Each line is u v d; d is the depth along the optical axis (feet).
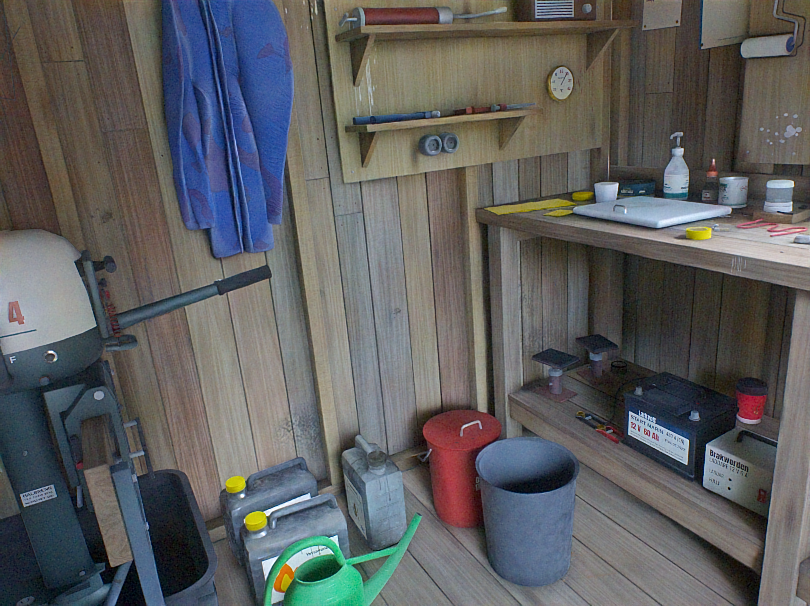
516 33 6.095
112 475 3.398
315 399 6.484
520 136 6.686
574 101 6.923
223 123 4.876
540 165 7.169
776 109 5.524
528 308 7.600
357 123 5.600
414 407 7.124
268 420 6.285
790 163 5.519
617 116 7.178
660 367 7.622
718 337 6.824
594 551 5.576
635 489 5.592
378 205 6.294
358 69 5.504
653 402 5.470
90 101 4.885
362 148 5.791
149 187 5.235
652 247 4.628
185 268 5.534
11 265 3.480
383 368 6.794
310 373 6.383
